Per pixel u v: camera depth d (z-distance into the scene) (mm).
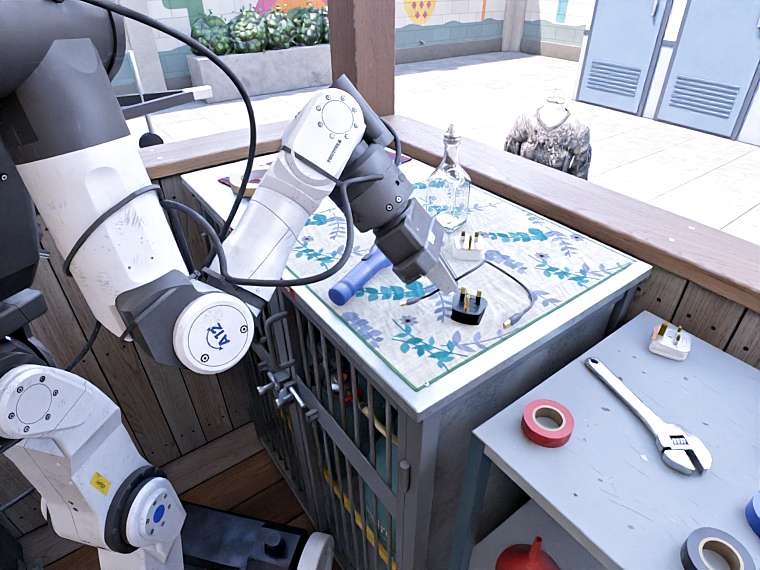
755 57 4079
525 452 563
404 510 714
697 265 729
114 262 379
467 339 612
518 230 857
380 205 539
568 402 627
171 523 821
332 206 944
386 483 766
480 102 5596
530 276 733
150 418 1433
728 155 4121
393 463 1115
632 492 518
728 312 731
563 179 1010
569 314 656
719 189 3483
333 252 793
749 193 3427
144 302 391
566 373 671
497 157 1121
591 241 824
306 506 1384
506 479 894
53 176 343
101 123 351
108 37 365
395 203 542
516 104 5525
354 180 509
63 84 327
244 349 457
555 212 915
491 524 978
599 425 595
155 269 401
